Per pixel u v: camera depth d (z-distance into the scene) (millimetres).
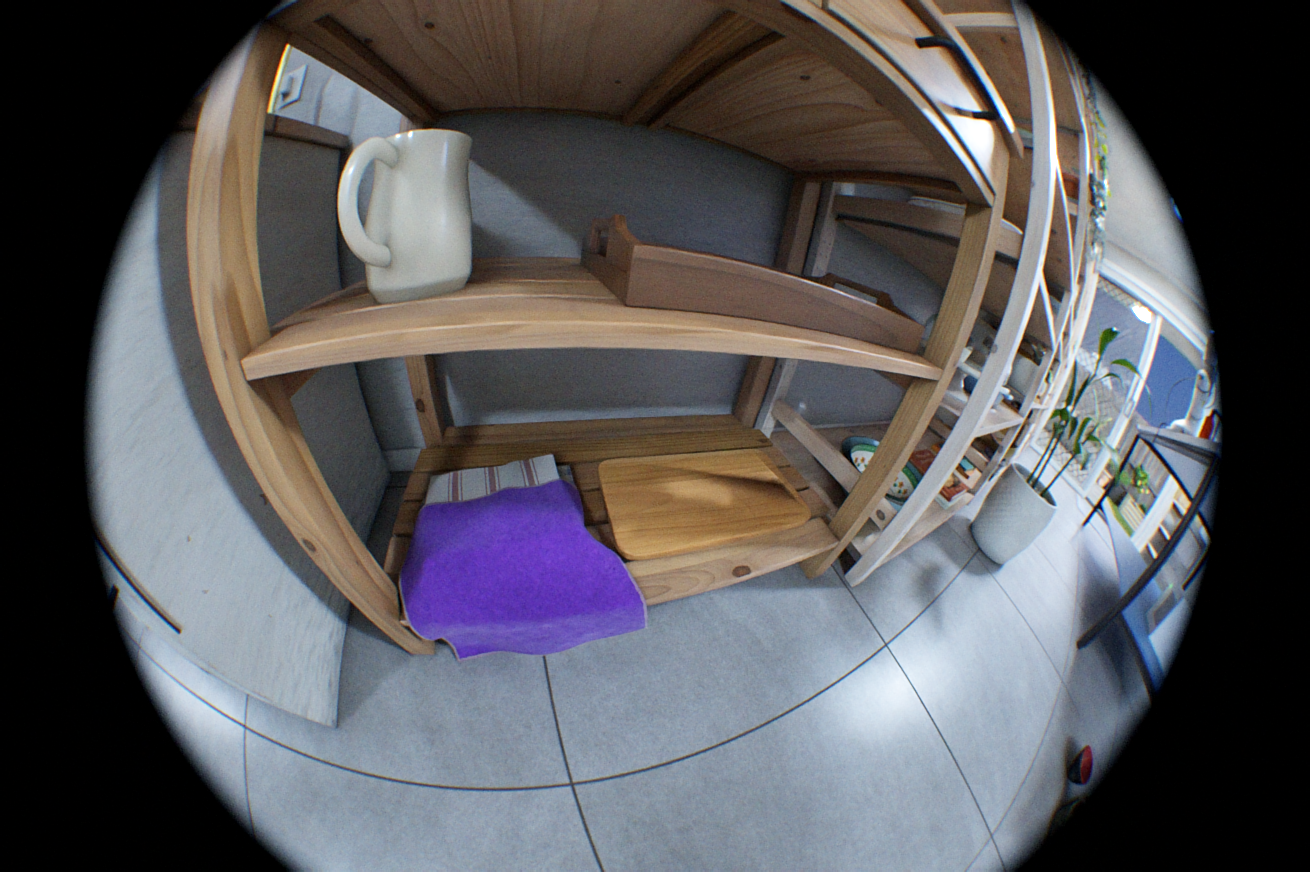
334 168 227
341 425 408
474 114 303
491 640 354
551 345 163
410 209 140
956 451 358
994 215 181
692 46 140
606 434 666
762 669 412
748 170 494
